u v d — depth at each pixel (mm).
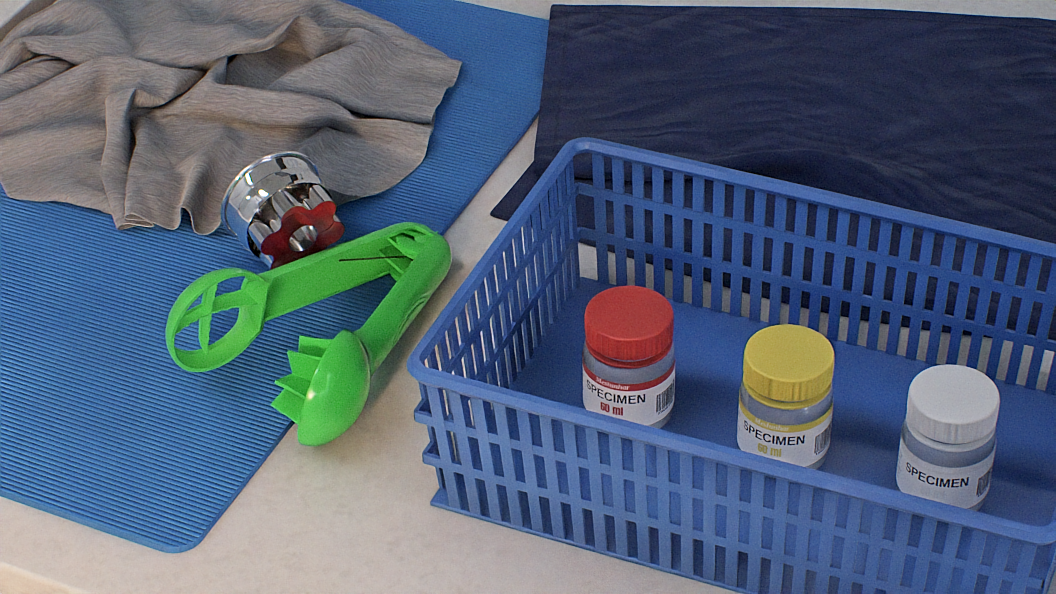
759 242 1126
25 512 1054
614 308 1061
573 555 1027
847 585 972
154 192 1234
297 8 1375
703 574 1007
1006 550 917
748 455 946
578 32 1374
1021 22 1386
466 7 1405
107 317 1165
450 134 1292
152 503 1053
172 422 1098
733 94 1325
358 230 1221
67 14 1380
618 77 1342
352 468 1076
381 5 1409
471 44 1369
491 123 1300
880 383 1113
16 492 1060
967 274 1086
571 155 1128
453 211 1233
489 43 1370
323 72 1310
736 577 999
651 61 1355
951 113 1306
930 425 998
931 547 935
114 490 1060
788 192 1099
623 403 1066
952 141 1283
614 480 989
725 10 1402
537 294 1127
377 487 1065
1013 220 1221
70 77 1309
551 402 975
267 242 1177
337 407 1056
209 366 1115
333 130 1286
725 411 1099
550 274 1139
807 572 1010
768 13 1398
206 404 1109
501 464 1072
